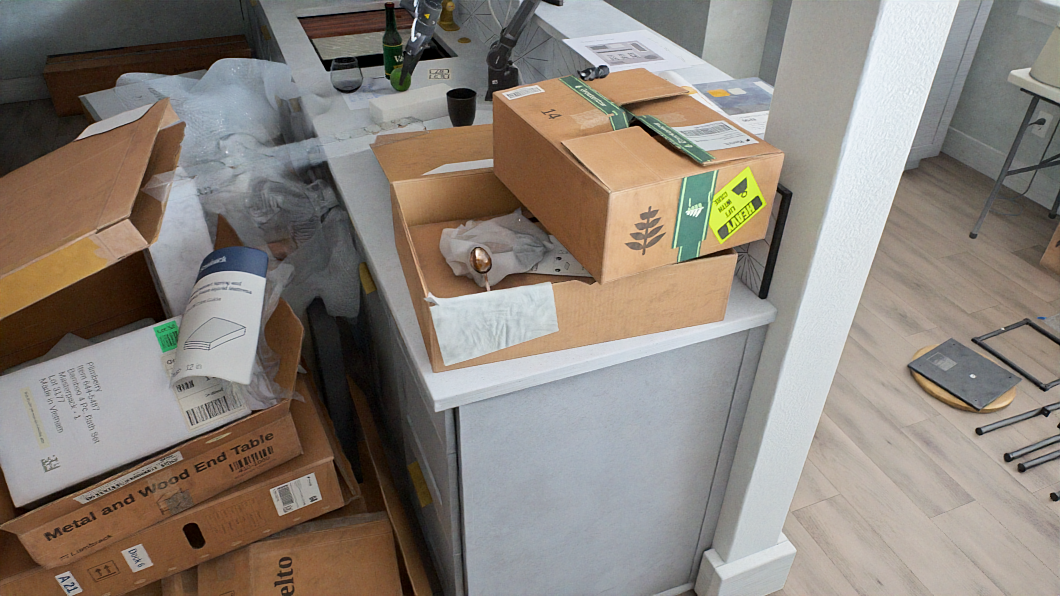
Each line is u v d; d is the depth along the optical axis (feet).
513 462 4.807
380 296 5.919
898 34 3.759
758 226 4.491
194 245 5.728
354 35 9.564
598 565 5.882
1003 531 7.145
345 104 7.396
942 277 10.532
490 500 4.932
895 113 4.059
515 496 5.008
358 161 6.425
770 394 5.139
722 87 5.616
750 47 12.533
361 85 7.795
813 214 4.377
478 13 8.873
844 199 4.284
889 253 11.001
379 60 10.640
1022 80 10.025
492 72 7.239
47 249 4.109
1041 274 10.636
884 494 7.479
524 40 7.750
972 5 11.212
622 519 5.648
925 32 3.820
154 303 6.598
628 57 6.119
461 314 4.091
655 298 4.478
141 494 5.079
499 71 7.215
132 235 4.132
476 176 5.235
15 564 5.052
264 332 5.761
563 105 4.666
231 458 5.363
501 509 5.028
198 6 15.197
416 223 5.309
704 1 11.917
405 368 5.494
